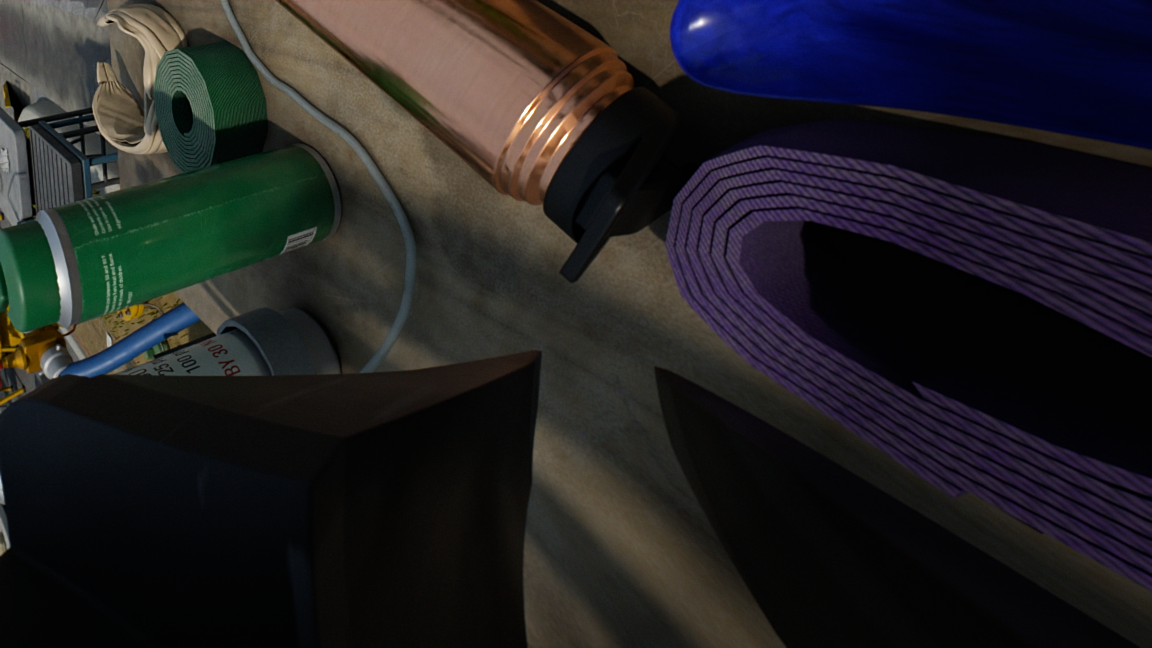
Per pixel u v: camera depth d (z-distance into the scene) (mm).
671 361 253
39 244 364
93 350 3457
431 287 378
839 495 57
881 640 59
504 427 74
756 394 235
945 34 122
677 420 76
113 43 778
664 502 268
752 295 190
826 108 206
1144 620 209
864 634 61
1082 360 197
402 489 51
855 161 170
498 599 67
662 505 269
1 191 2515
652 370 260
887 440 182
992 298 199
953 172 168
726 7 131
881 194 169
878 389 180
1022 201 161
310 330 463
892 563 53
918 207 166
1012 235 162
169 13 638
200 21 585
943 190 164
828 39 124
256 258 418
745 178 186
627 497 279
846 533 56
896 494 223
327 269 463
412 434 52
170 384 55
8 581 50
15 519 53
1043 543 212
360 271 432
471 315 352
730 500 70
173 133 551
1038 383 186
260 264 542
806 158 175
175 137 549
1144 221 162
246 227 407
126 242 374
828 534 58
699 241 200
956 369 188
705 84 130
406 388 63
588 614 309
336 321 460
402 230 395
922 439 179
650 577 282
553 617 325
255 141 510
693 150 239
